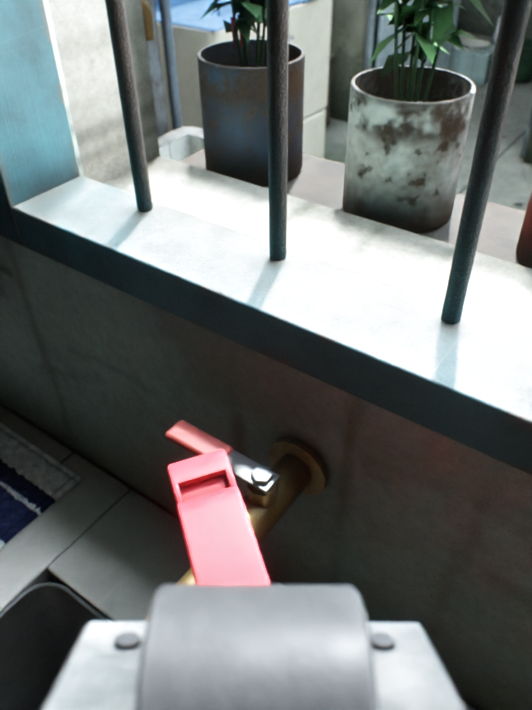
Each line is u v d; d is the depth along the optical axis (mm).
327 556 494
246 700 111
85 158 578
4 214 501
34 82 469
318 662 115
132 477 633
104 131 585
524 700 442
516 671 429
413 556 428
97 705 126
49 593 565
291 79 592
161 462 577
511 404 319
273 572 563
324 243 516
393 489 402
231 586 136
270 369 411
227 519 228
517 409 316
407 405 353
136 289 448
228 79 579
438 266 488
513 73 283
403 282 471
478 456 345
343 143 3423
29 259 520
